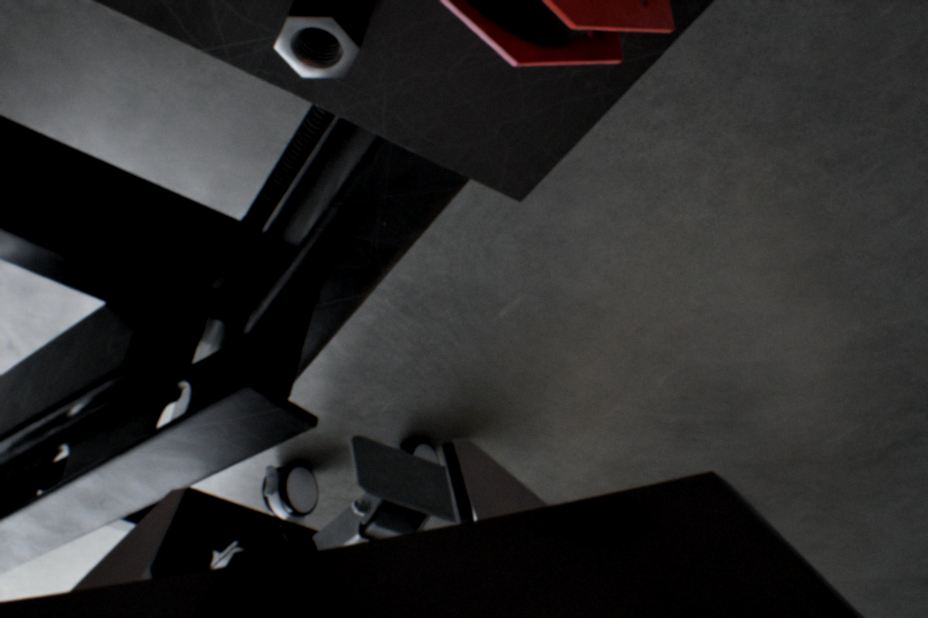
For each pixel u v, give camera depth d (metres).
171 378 0.648
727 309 1.446
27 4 1.106
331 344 1.610
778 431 1.703
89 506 0.642
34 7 1.109
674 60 1.102
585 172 1.253
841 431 1.687
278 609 0.070
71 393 0.705
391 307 1.515
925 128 1.140
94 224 0.730
